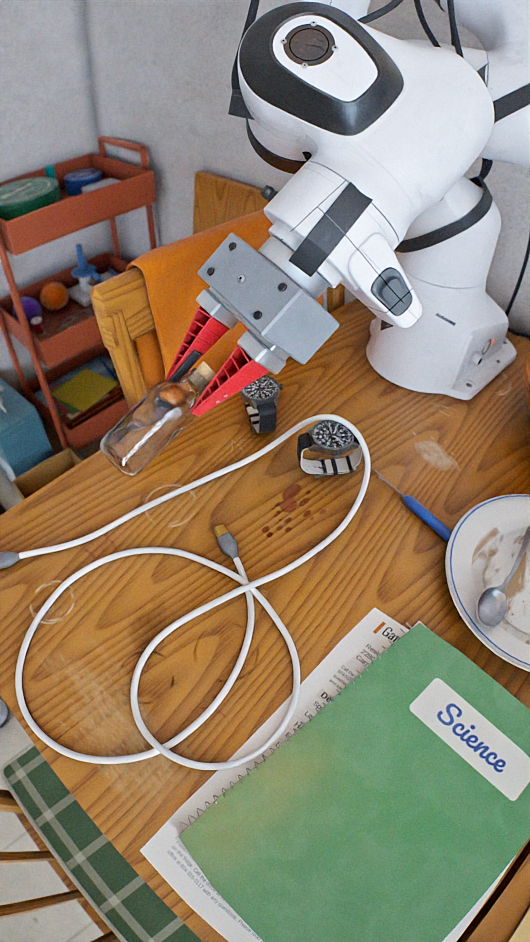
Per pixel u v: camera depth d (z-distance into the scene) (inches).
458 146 12.01
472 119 11.71
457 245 20.14
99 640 16.69
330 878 11.88
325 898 11.51
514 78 15.12
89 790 13.45
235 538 19.61
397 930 10.86
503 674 16.18
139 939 16.19
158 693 15.62
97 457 22.06
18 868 32.58
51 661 16.06
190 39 34.29
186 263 21.62
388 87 11.13
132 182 43.54
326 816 13.03
